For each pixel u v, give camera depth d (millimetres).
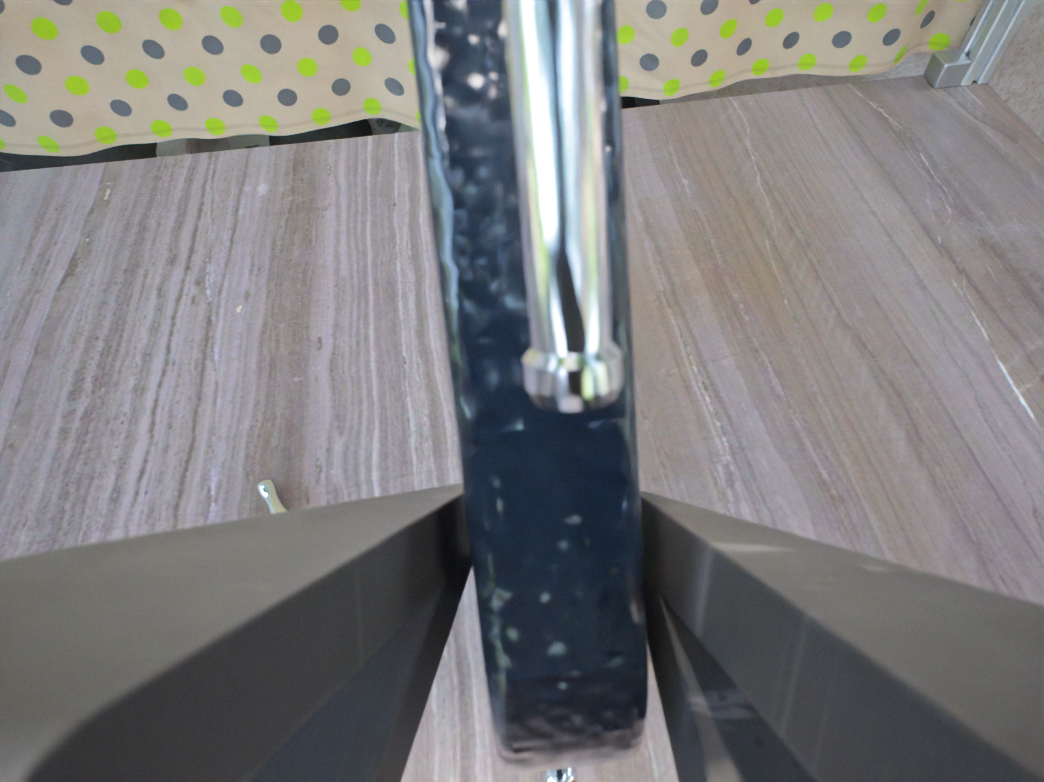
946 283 604
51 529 480
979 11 733
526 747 74
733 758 65
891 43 761
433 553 76
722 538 67
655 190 677
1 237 644
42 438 521
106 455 513
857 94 764
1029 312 585
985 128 727
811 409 531
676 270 616
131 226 652
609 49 56
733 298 596
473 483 64
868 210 658
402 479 499
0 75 645
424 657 77
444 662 428
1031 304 590
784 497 489
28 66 640
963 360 557
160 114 705
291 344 571
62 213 663
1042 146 709
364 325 582
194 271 619
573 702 71
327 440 518
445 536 80
